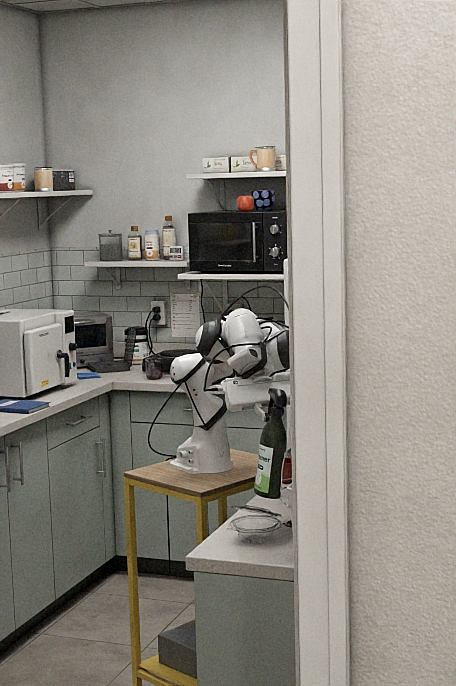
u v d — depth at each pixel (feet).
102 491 15.688
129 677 12.861
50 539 14.283
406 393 3.769
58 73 17.424
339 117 3.658
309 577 3.943
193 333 17.282
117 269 17.553
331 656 3.948
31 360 14.185
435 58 3.573
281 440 8.511
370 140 3.684
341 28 3.630
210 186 16.301
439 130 3.602
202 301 17.153
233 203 16.742
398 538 3.855
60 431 14.468
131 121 17.117
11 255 16.801
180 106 16.805
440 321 3.693
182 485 11.197
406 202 3.673
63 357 14.787
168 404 15.507
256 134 16.458
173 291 17.297
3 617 13.233
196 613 8.206
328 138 3.675
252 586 8.015
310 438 3.864
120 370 16.393
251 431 15.134
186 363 11.475
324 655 3.968
